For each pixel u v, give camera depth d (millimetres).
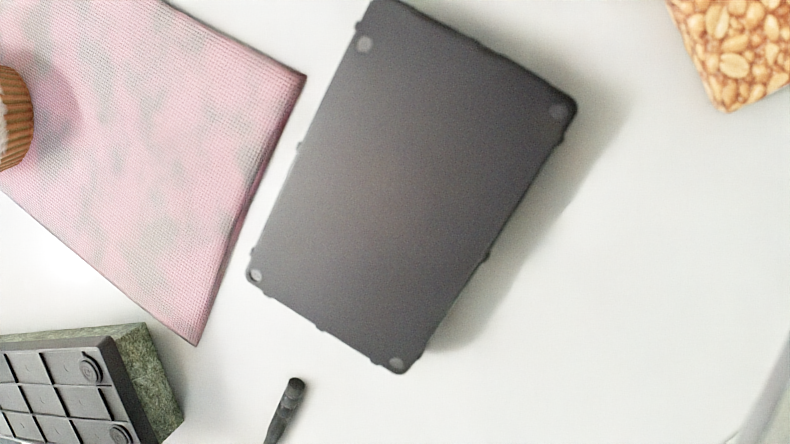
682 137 152
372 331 179
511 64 140
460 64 144
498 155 150
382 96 153
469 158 152
